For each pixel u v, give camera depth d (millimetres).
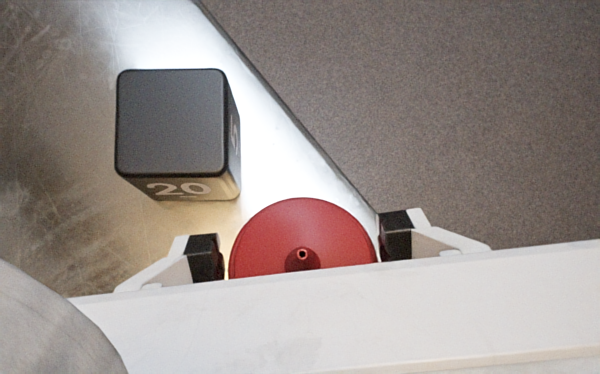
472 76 1260
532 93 1249
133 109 296
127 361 108
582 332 99
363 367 98
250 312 117
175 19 373
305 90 1269
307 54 1282
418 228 160
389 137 1246
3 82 370
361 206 350
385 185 1231
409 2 1291
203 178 293
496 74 1259
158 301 125
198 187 315
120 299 129
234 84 365
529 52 1264
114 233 353
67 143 363
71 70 370
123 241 352
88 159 360
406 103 1256
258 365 102
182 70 298
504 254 125
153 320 119
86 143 362
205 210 353
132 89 297
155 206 354
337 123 1255
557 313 104
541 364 96
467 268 121
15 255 353
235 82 365
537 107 1244
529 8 1279
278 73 1278
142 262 349
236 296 123
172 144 292
